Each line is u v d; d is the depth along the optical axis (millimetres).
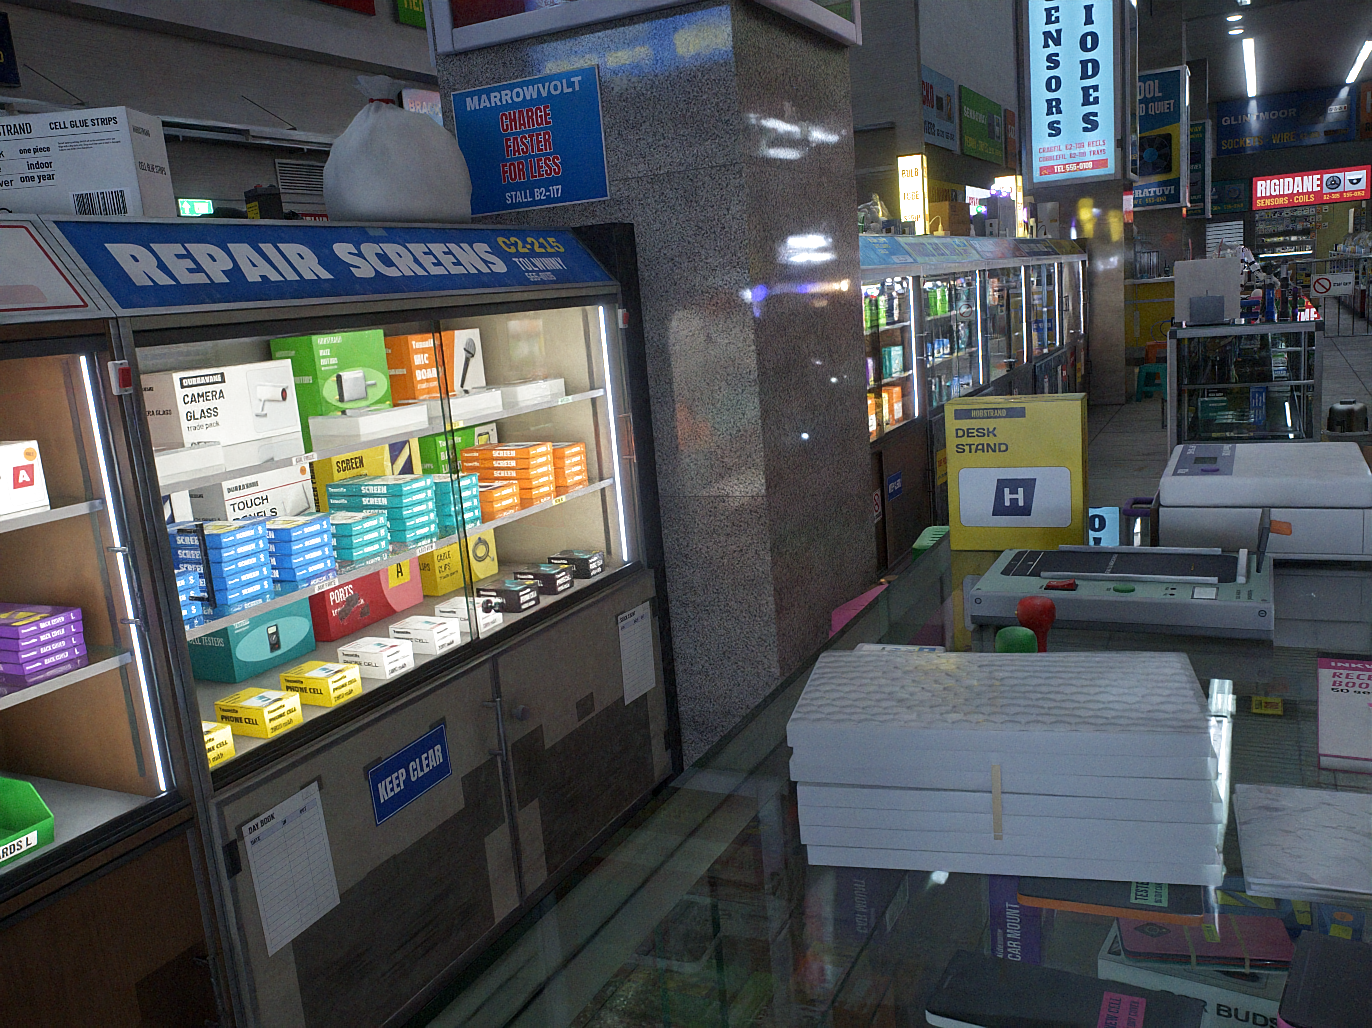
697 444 2693
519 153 2733
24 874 1369
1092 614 856
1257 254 7564
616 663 2549
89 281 1457
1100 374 9632
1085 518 1108
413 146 2237
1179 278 4192
